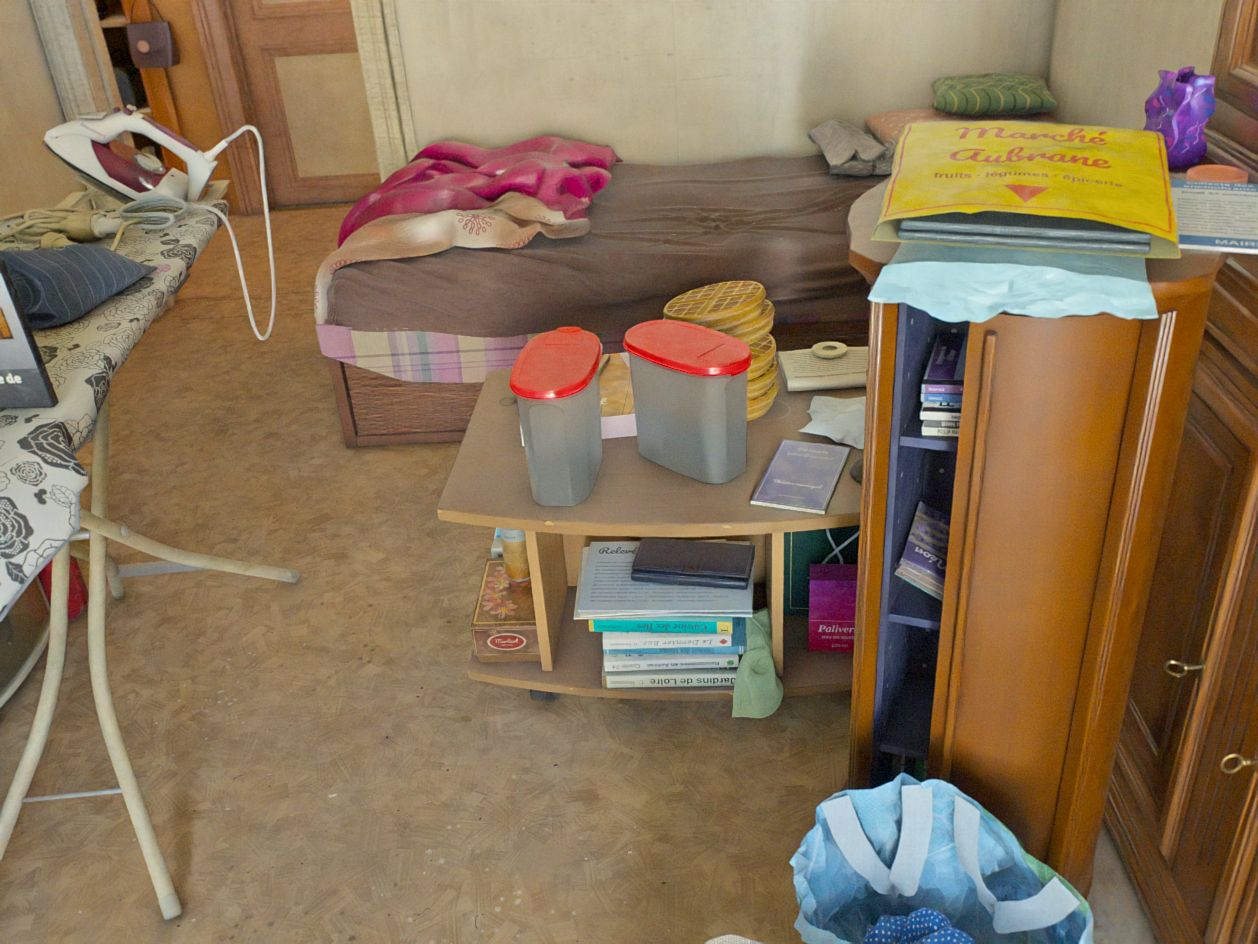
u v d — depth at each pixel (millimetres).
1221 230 1129
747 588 1921
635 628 1893
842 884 1410
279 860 1770
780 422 1989
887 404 1231
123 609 2361
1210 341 1363
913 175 1152
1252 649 1287
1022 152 1160
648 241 2794
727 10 3239
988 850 1372
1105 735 1395
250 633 2265
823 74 3325
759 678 1868
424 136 3428
